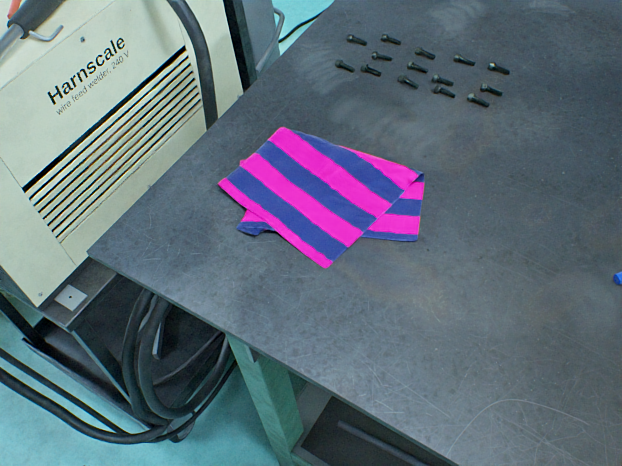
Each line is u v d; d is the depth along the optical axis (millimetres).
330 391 525
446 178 651
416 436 493
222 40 1008
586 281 562
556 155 655
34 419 1458
